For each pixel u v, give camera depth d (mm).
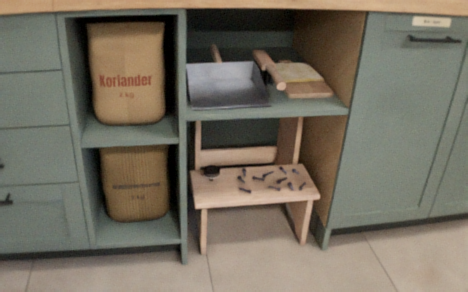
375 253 1538
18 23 982
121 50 1155
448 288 1392
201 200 1401
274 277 1426
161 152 1368
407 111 1313
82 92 1245
